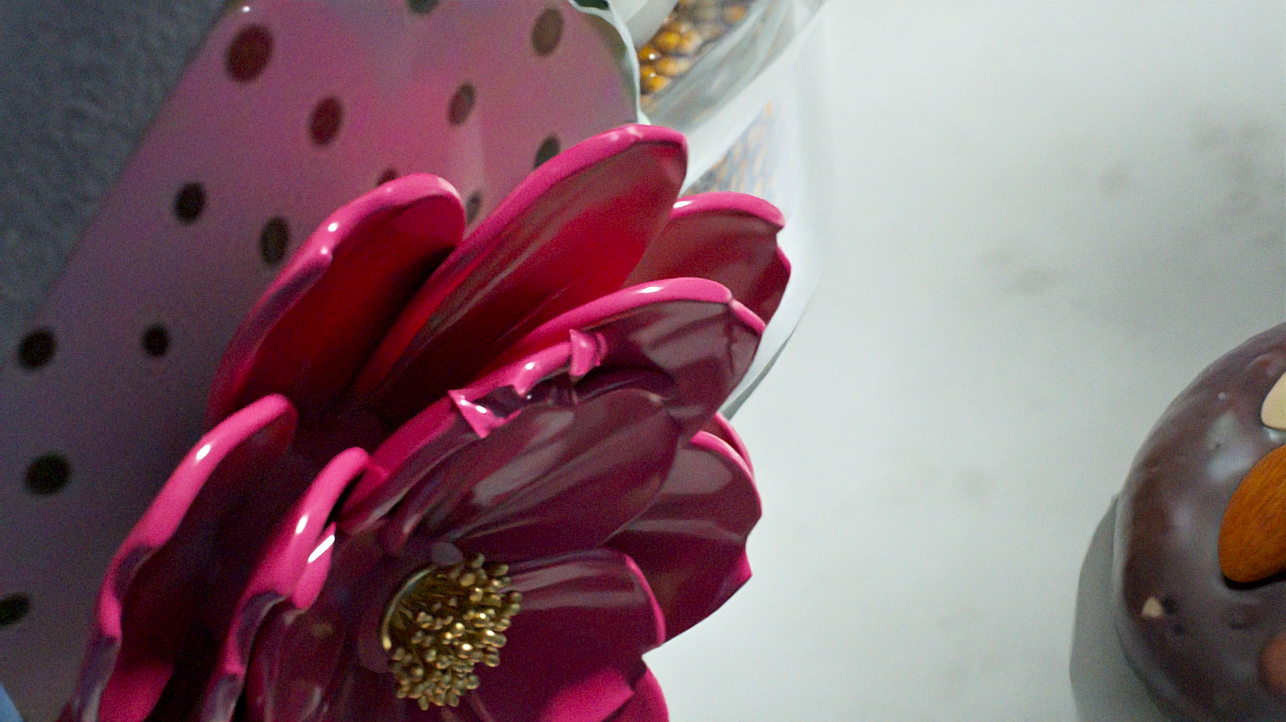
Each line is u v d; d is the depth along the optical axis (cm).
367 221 16.3
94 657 15.6
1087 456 37.0
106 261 16.9
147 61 9.1
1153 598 33.9
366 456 17.0
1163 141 40.5
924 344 38.7
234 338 16.1
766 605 36.2
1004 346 38.4
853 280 39.7
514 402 16.5
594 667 19.8
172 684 18.4
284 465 18.4
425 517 18.2
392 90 18.2
